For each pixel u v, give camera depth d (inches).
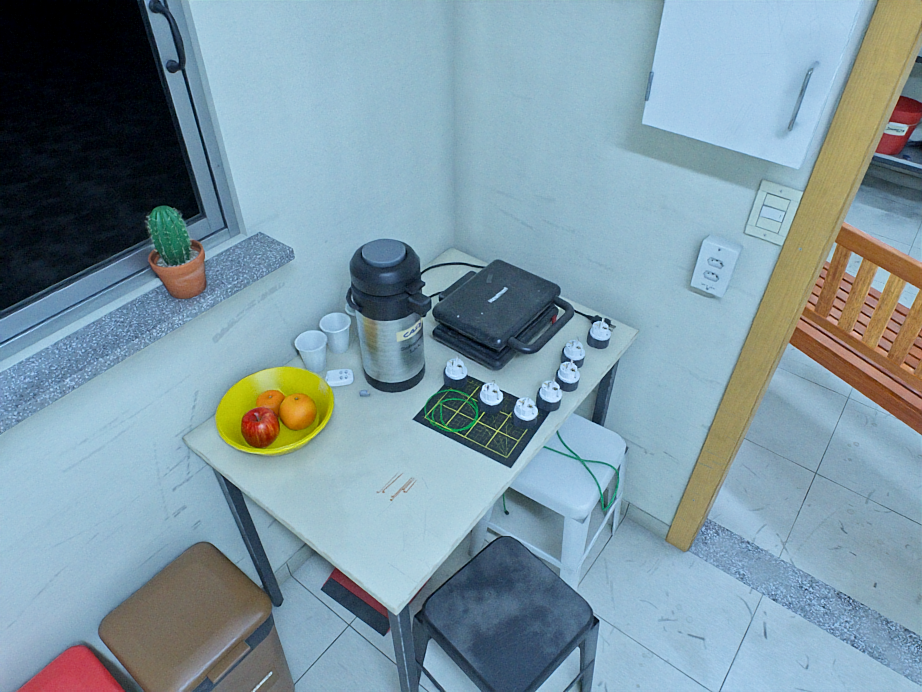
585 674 60.43
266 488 48.57
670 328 61.31
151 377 47.39
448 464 50.47
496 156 63.10
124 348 39.98
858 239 67.69
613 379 66.49
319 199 53.67
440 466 50.32
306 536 45.60
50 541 46.04
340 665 67.19
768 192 48.29
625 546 77.98
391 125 56.93
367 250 49.37
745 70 40.26
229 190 47.13
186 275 42.02
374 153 56.69
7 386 37.22
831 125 43.06
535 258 67.23
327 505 47.54
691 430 66.68
